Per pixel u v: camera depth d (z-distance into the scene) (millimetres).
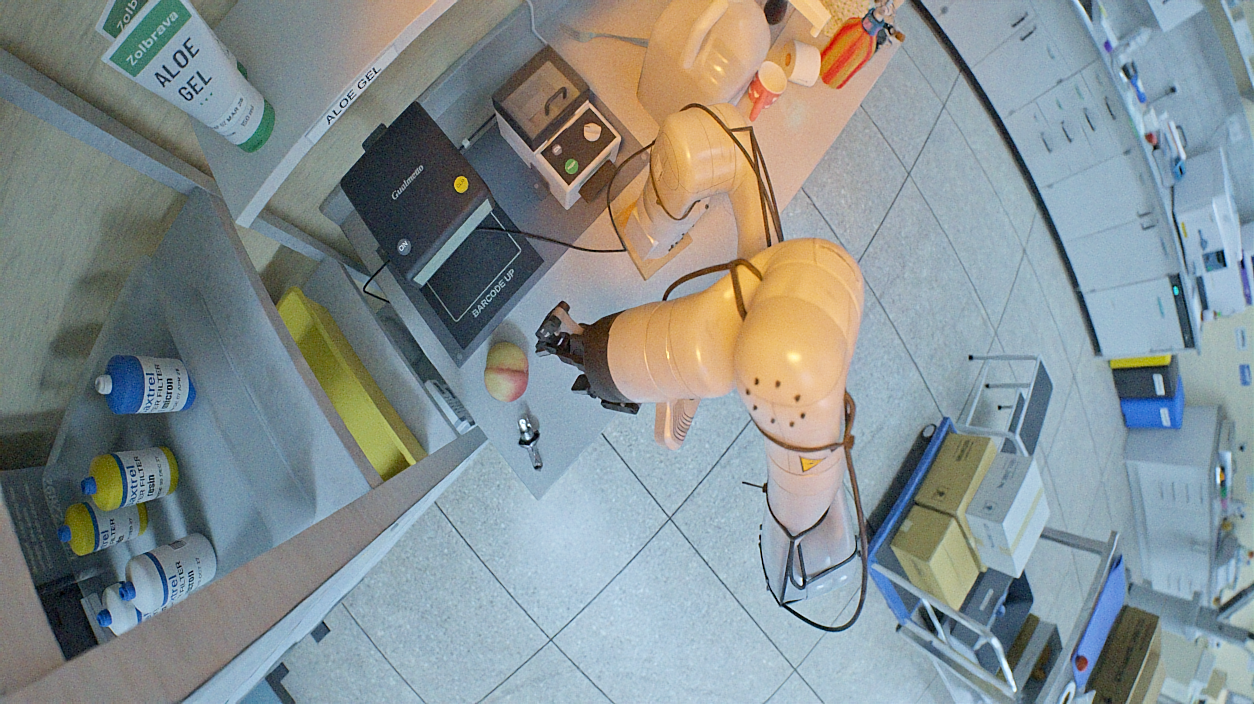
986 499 1082
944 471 1328
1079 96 1094
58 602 257
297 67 311
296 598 201
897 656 1492
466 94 793
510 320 753
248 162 304
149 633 107
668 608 1552
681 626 1543
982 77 1638
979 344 1629
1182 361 1028
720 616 1544
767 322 209
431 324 747
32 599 68
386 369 747
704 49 577
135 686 87
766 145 780
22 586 66
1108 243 1246
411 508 418
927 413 1604
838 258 215
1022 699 994
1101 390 1580
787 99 790
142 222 393
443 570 1573
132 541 369
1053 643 990
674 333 294
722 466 1602
